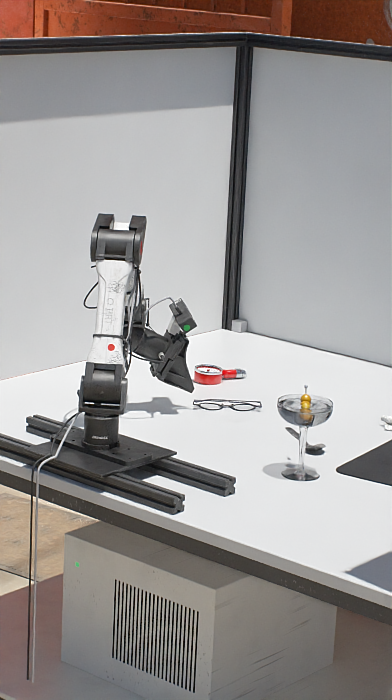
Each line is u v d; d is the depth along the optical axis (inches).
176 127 150.59
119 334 117.85
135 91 145.54
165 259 153.09
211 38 150.00
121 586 126.58
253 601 124.11
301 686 130.11
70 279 144.04
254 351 153.42
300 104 152.33
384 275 149.27
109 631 128.27
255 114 155.94
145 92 146.54
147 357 131.62
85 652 130.46
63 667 131.42
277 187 155.62
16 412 131.17
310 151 152.45
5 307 138.78
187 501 112.89
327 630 132.76
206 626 121.38
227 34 151.58
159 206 150.98
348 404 137.76
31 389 137.71
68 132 140.30
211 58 152.36
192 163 153.28
